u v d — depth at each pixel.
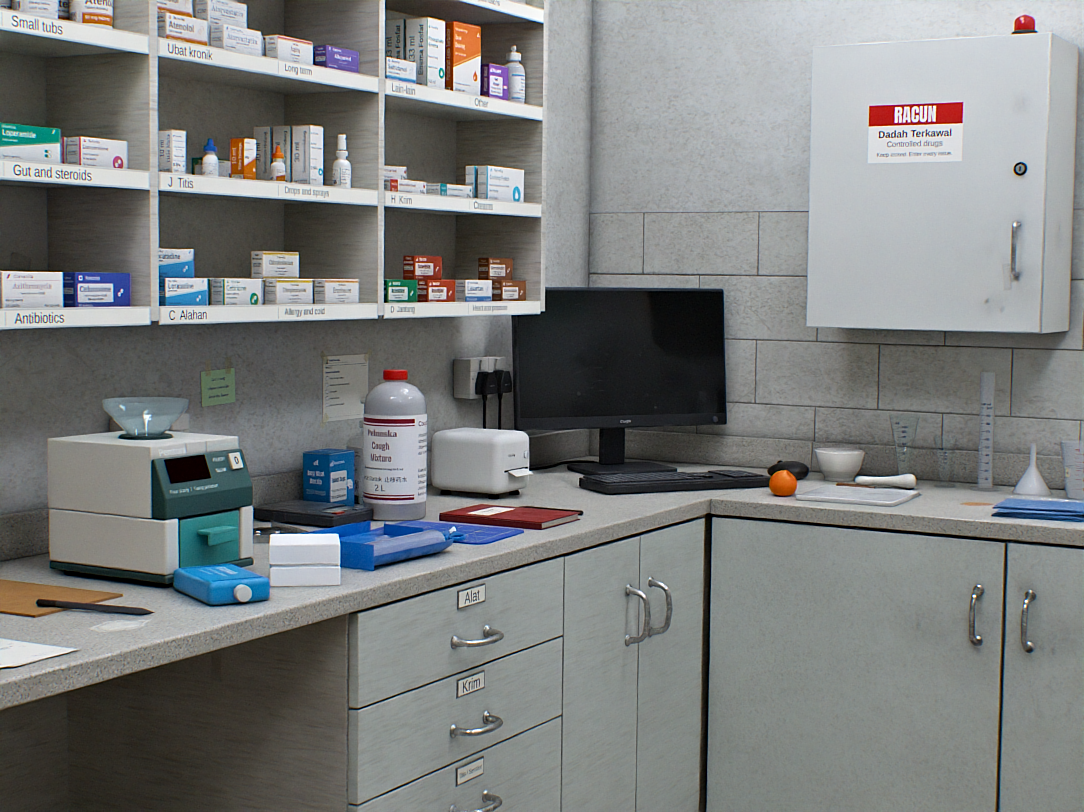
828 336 3.917
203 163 2.699
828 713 3.353
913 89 3.526
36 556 2.654
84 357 2.754
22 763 2.639
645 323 3.901
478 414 3.804
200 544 2.449
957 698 3.221
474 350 3.777
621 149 4.151
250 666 2.521
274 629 2.253
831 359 3.916
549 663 2.909
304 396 3.257
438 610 2.599
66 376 2.722
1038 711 3.147
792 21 3.913
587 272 4.213
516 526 3.012
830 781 3.359
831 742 3.353
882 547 3.277
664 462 4.101
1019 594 3.151
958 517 3.213
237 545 2.520
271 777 2.514
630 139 4.137
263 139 2.956
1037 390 3.687
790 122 3.931
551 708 2.922
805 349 3.946
